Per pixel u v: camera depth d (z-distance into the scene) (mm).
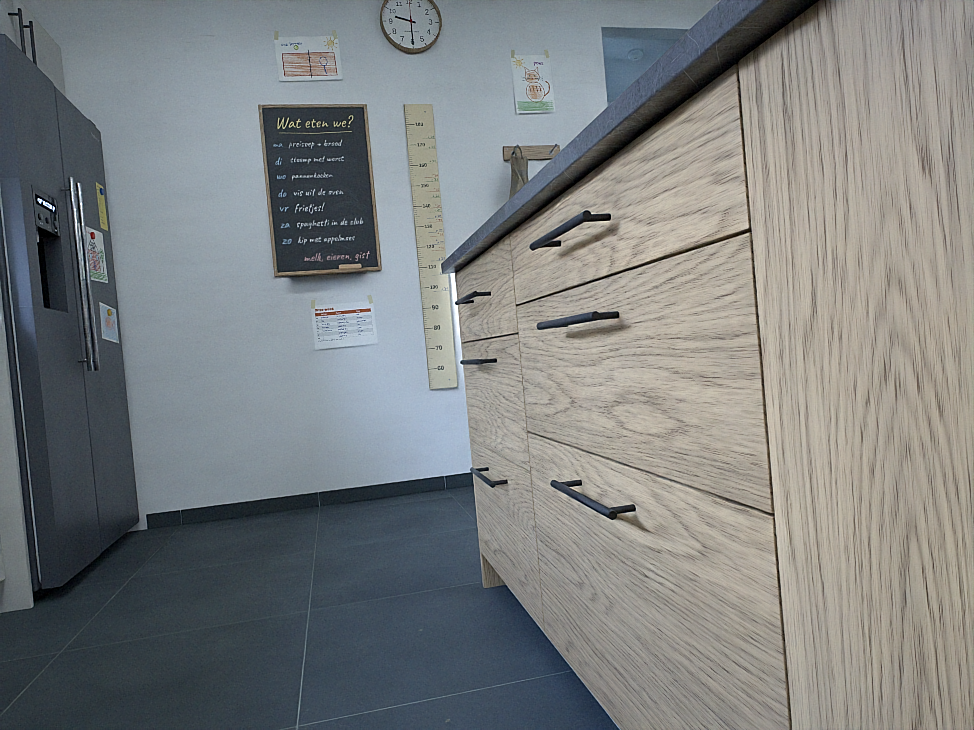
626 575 905
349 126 3253
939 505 417
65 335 2362
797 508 549
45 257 2393
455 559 2200
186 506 3101
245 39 3158
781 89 522
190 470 3105
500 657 1469
